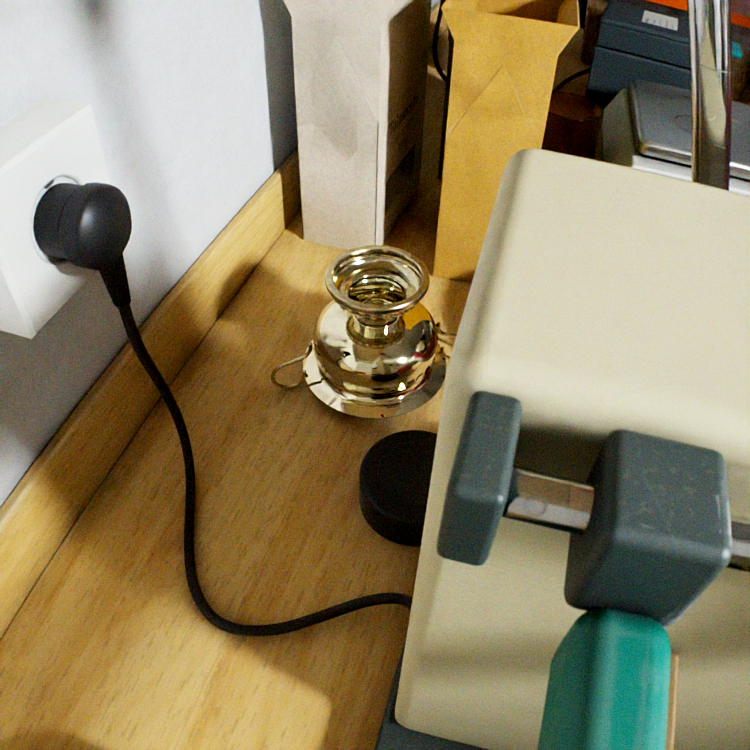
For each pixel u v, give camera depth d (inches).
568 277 5.48
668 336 5.01
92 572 15.10
